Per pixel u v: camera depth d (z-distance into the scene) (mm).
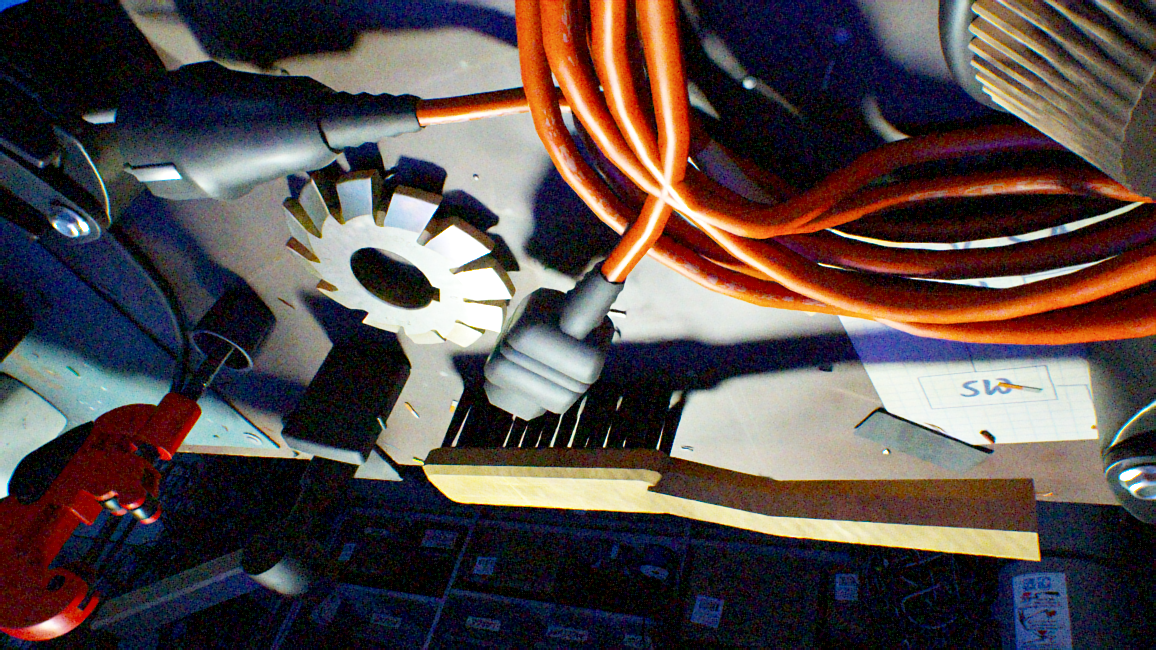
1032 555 216
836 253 200
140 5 231
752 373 284
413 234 255
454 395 363
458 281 268
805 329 258
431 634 2536
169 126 202
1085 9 101
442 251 259
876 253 199
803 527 248
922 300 181
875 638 1781
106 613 402
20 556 278
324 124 205
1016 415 260
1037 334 175
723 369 287
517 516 2755
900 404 273
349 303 300
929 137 185
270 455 494
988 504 220
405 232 256
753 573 2269
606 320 226
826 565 2235
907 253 197
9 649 389
